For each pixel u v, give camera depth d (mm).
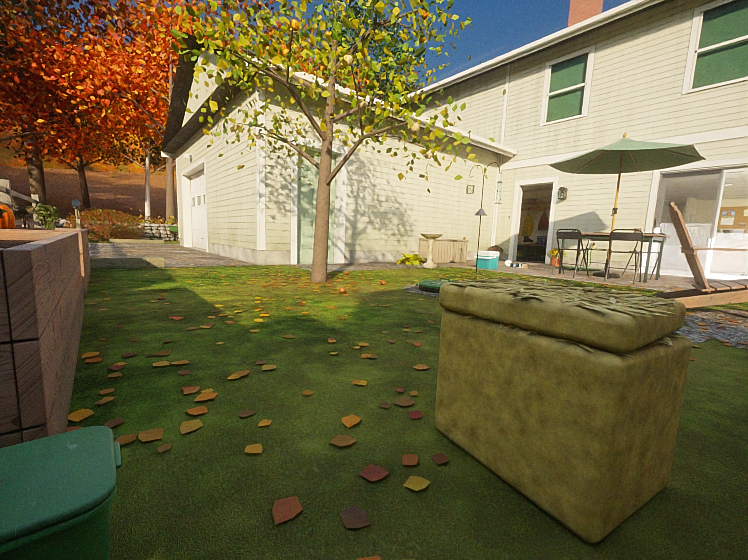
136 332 1777
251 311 2340
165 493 706
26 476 464
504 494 740
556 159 8276
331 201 6457
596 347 609
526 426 709
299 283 3731
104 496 441
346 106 6213
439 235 6116
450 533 636
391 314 2412
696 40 6284
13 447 523
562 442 644
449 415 908
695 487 784
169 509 666
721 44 6040
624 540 636
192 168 8951
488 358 789
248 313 2280
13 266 591
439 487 753
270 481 751
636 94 7011
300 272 4782
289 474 775
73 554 428
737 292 2623
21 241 1745
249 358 1474
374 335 1886
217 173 7197
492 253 6408
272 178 5528
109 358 1414
